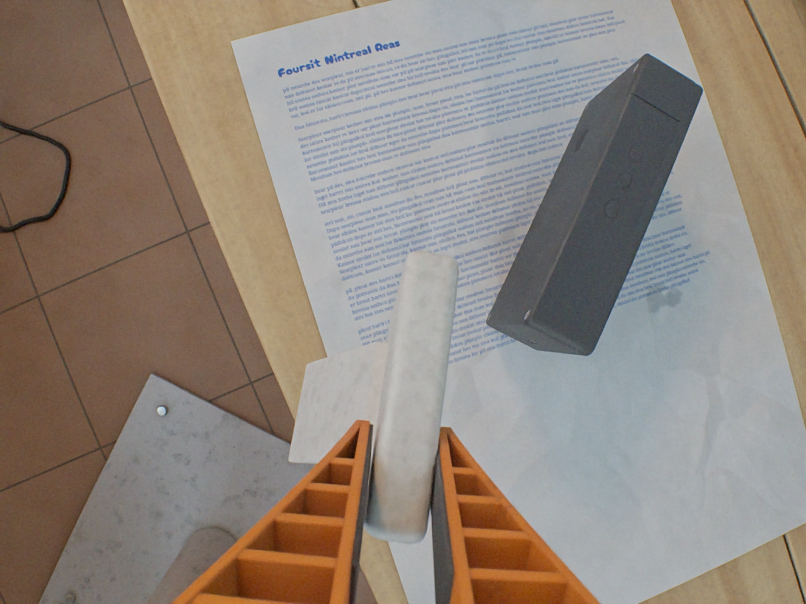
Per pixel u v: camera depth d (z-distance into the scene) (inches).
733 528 14.97
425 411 6.13
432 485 6.01
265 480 41.87
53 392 40.82
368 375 7.62
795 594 15.19
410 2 14.49
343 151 14.15
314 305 13.94
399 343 6.37
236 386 42.37
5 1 41.31
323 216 14.04
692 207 15.16
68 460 40.76
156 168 42.27
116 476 40.66
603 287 11.41
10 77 41.21
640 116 11.65
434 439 6.08
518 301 12.38
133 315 41.71
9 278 40.74
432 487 6.02
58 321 41.06
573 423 14.55
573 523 14.46
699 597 14.84
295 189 13.99
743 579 15.01
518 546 4.67
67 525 40.55
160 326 41.90
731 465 15.03
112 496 40.57
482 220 14.48
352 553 4.36
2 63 41.16
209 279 42.43
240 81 13.98
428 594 13.98
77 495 40.73
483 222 14.48
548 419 14.48
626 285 14.85
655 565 14.68
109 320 41.49
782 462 15.22
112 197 41.83
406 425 6.06
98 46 42.06
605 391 14.68
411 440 6.02
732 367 15.12
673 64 15.27
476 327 14.36
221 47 13.95
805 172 15.67
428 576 14.00
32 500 40.32
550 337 11.40
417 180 14.33
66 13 41.85
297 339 13.91
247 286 13.82
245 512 41.62
